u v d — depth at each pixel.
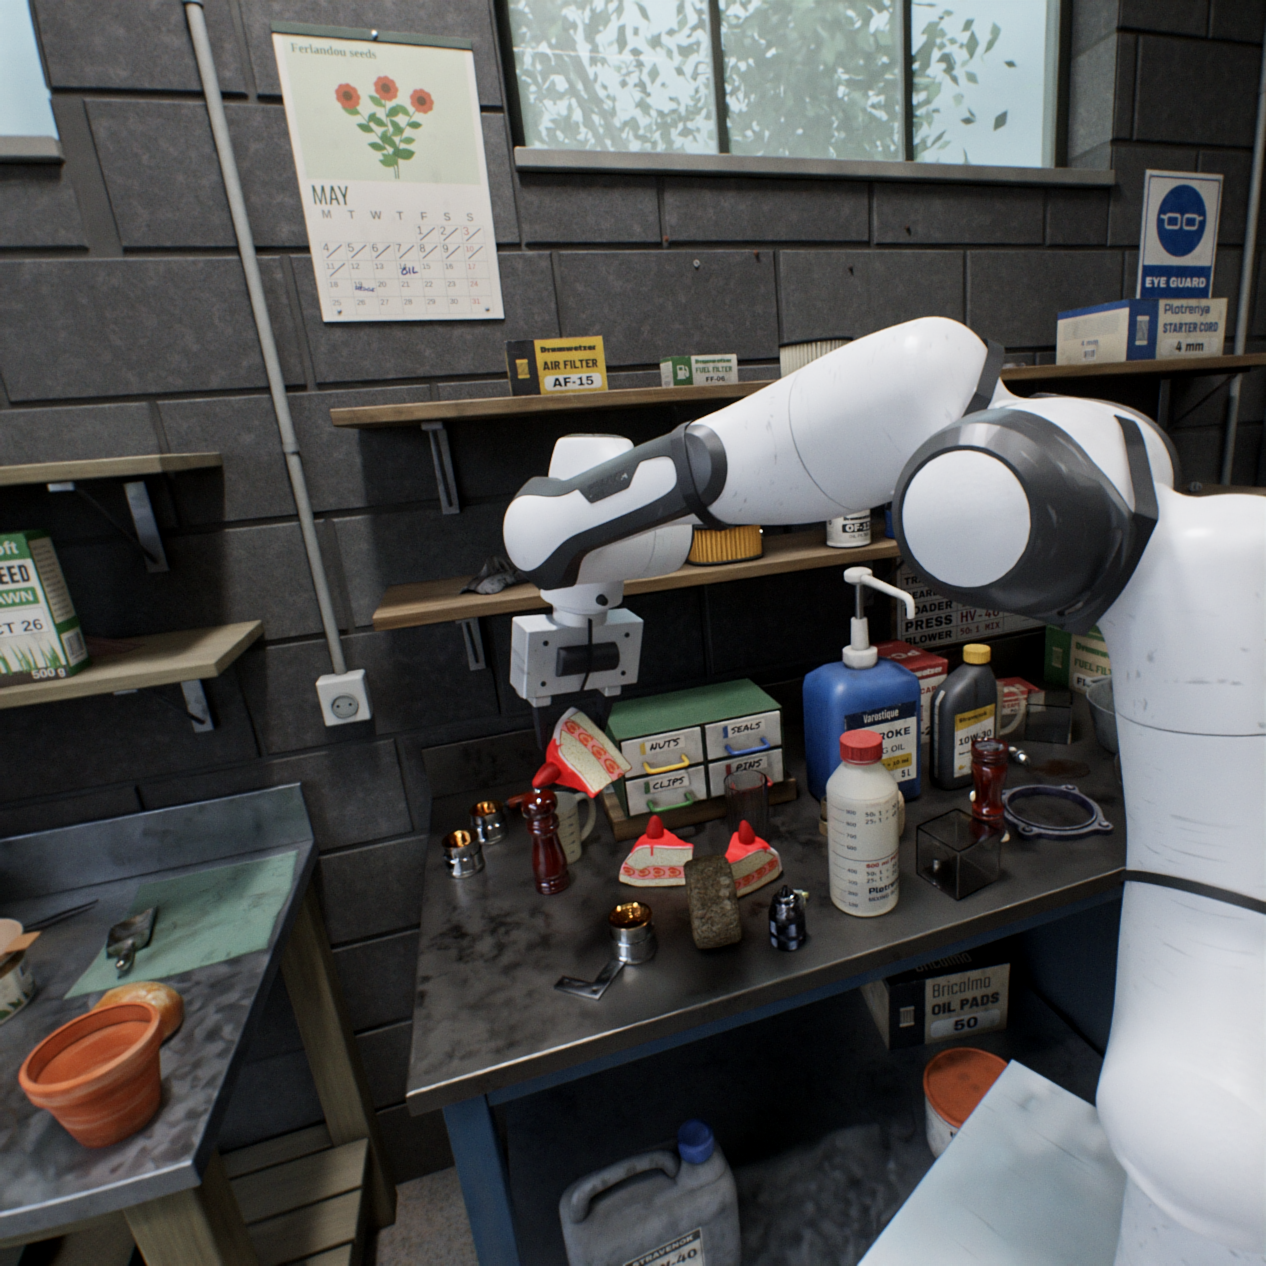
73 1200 0.667
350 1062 1.326
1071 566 0.339
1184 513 0.355
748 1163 1.284
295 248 1.091
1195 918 0.357
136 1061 0.710
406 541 1.231
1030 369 1.247
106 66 0.973
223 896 1.120
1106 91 1.466
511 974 0.873
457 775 1.328
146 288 1.042
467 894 1.036
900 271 1.396
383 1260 1.371
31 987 0.932
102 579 1.106
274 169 1.057
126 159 1.002
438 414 0.975
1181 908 0.363
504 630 1.317
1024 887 0.956
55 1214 0.665
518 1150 1.340
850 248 1.360
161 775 1.199
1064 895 0.951
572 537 0.590
